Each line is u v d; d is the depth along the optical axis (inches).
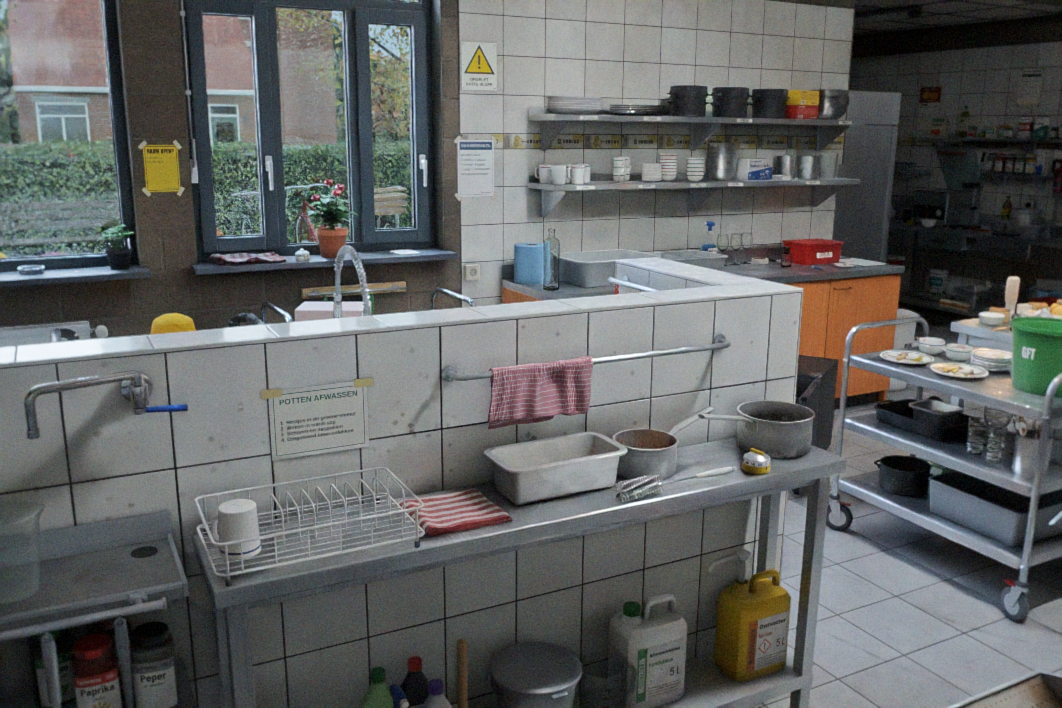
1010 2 276.37
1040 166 304.37
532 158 198.40
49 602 65.85
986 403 129.66
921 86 349.54
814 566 99.57
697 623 107.56
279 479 80.24
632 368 95.34
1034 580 141.45
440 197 192.06
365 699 84.56
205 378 75.49
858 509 168.29
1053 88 303.76
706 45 212.91
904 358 149.65
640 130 209.47
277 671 83.96
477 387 87.41
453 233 193.59
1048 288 312.80
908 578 142.06
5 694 73.29
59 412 70.85
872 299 223.44
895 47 358.84
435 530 77.44
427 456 86.47
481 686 94.97
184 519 77.11
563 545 96.03
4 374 68.51
